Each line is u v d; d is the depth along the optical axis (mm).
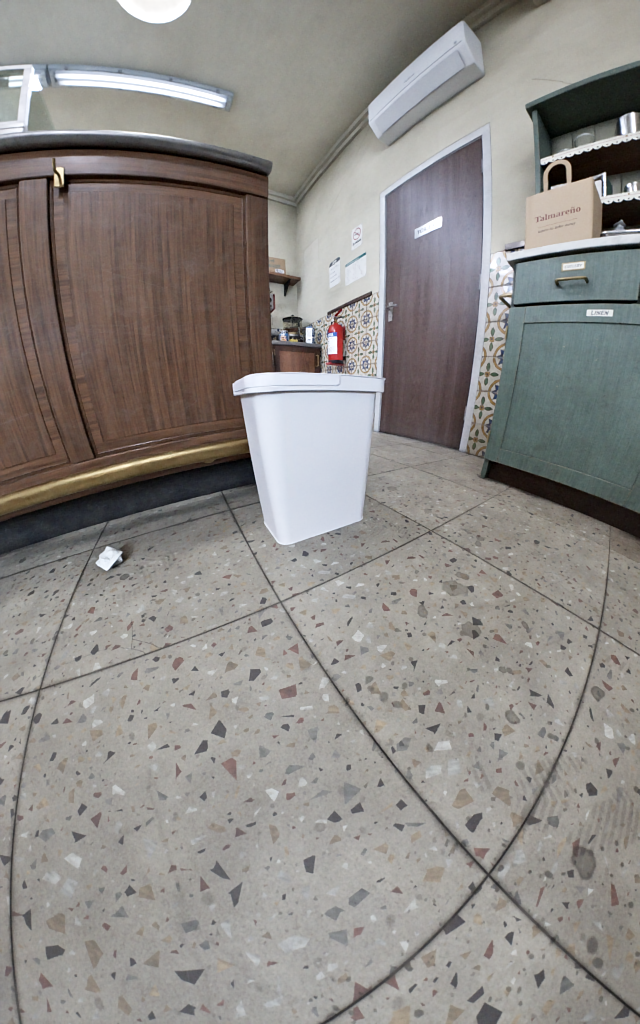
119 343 418
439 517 613
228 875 83
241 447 569
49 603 305
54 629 261
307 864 97
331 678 256
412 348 1420
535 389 622
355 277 1527
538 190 373
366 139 782
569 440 583
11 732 121
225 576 414
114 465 421
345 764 172
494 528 558
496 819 111
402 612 344
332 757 178
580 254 331
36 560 408
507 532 540
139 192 249
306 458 428
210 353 558
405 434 1748
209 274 448
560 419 587
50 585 344
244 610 347
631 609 280
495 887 65
